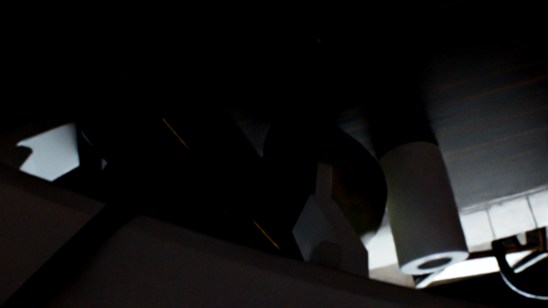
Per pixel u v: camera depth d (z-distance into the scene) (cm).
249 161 12.0
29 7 7.3
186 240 8.3
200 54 18.0
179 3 15.5
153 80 9.2
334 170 19.5
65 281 6.2
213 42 17.5
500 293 503.0
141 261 7.6
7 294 6.2
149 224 8.4
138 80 9.0
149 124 9.6
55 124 10.8
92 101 8.8
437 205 22.9
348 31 17.4
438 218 22.5
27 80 18.1
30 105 19.7
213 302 7.4
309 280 8.4
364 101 21.7
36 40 7.9
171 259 7.8
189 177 10.5
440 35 17.7
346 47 18.2
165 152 9.8
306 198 11.9
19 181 8.1
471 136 25.4
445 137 25.3
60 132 10.9
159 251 7.9
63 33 7.8
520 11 16.3
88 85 8.5
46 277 6.1
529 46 18.3
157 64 9.3
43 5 14.6
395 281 452.4
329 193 11.9
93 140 9.5
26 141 10.0
